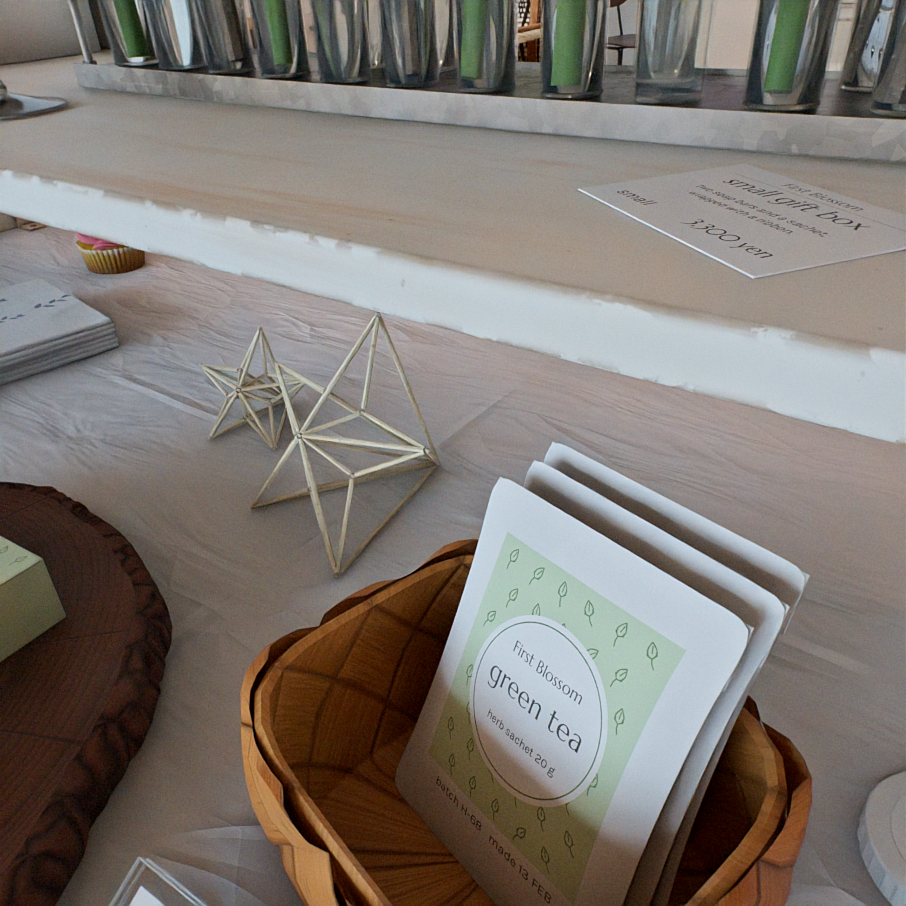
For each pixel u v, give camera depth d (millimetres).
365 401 413
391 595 289
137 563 392
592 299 203
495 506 270
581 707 236
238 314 718
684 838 247
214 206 288
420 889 270
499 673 259
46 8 696
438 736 280
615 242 235
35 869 263
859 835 281
